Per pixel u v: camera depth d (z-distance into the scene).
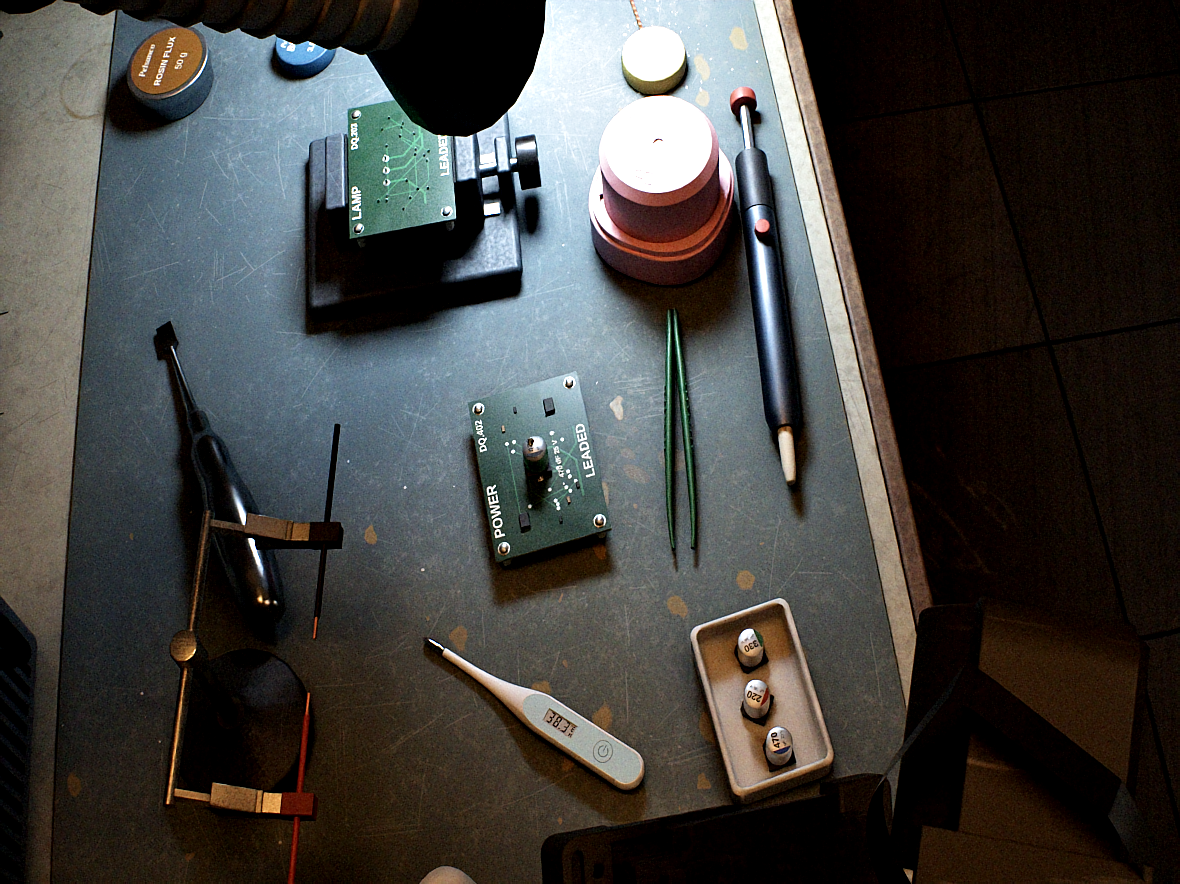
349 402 0.758
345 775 0.663
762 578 0.687
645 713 0.662
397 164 0.776
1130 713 0.278
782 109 0.823
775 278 0.745
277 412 0.760
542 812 0.646
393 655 0.689
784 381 0.715
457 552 0.711
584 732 0.652
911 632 0.668
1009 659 0.285
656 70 0.828
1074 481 1.557
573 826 0.641
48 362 0.796
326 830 0.652
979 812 0.279
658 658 0.674
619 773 0.641
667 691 0.666
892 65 1.861
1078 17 1.871
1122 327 1.642
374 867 0.641
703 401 0.736
